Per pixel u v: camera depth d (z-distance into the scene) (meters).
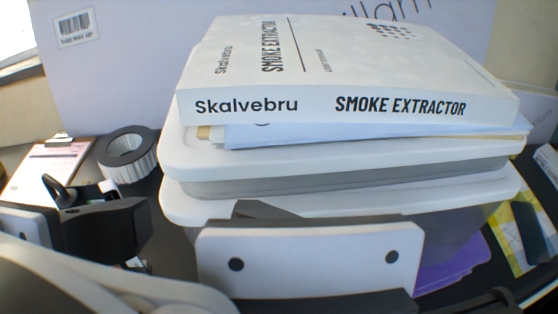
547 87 0.791
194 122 0.212
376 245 0.051
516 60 0.723
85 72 0.581
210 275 0.051
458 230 0.407
